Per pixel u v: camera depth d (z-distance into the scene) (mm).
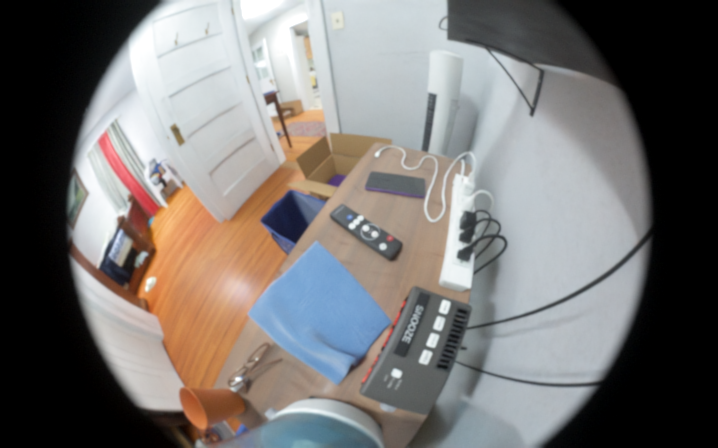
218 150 963
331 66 706
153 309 611
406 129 871
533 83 139
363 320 235
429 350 154
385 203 389
